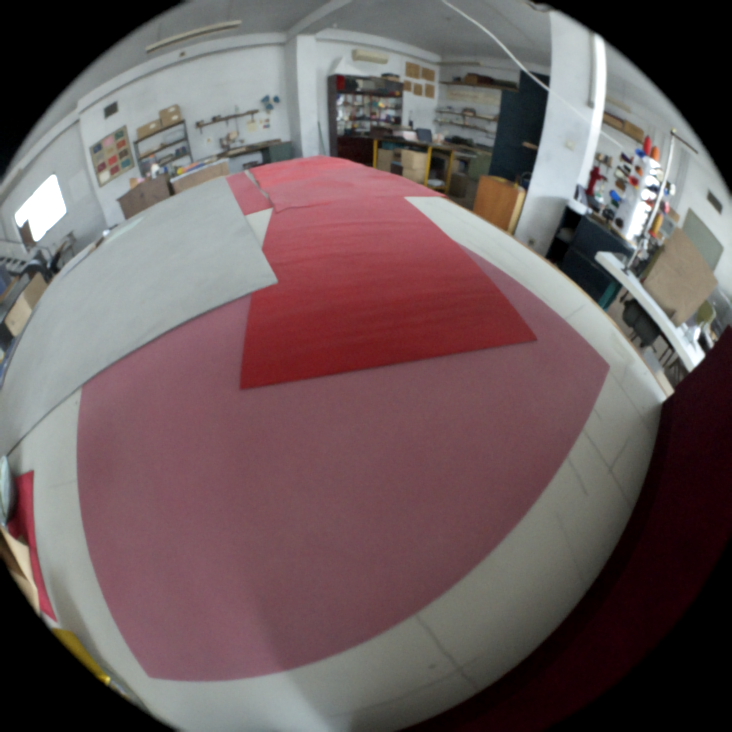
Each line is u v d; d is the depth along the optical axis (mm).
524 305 194
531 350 162
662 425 107
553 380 146
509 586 76
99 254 361
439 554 90
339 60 2185
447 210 335
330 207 319
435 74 3101
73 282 292
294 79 2289
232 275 210
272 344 160
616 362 159
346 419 132
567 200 1139
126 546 74
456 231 282
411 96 3581
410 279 204
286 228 275
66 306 227
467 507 103
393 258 225
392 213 304
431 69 2941
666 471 67
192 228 313
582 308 203
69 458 95
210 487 105
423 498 107
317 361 152
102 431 114
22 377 130
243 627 63
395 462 118
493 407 135
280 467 115
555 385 144
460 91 3201
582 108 499
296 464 116
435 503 105
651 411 124
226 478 109
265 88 2416
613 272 690
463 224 301
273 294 192
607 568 61
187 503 98
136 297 204
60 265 2144
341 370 148
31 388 122
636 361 160
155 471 106
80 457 98
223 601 70
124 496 92
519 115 1071
